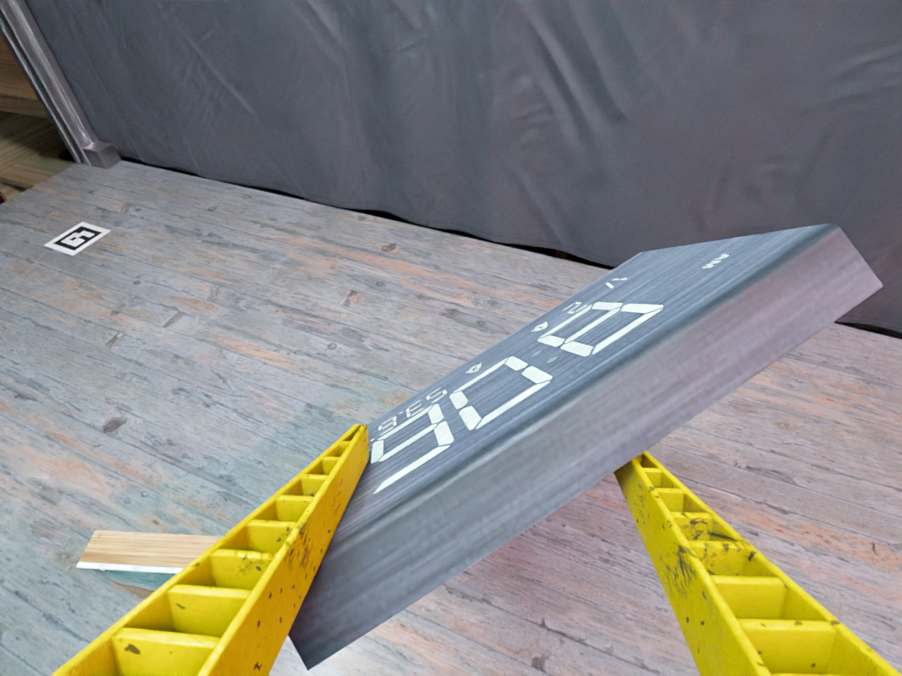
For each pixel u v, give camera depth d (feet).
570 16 1.524
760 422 1.535
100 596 1.184
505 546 1.273
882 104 1.356
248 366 1.714
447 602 1.178
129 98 2.517
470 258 2.145
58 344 1.794
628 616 1.152
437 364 1.716
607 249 2.050
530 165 1.932
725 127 1.566
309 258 2.153
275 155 2.409
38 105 3.061
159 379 1.674
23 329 1.851
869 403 1.582
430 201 2.218
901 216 1.513
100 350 1.771
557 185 1.961
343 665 1.086
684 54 1.462
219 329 1.845
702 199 1.757
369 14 1.746
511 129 1.839
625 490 0.428
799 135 1.512
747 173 1.652
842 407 1.572
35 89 2.500
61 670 0.211
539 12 1.545
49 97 2.502
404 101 1.920
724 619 0.243
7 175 4.210
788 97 1.456
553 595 1.187
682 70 1.494
